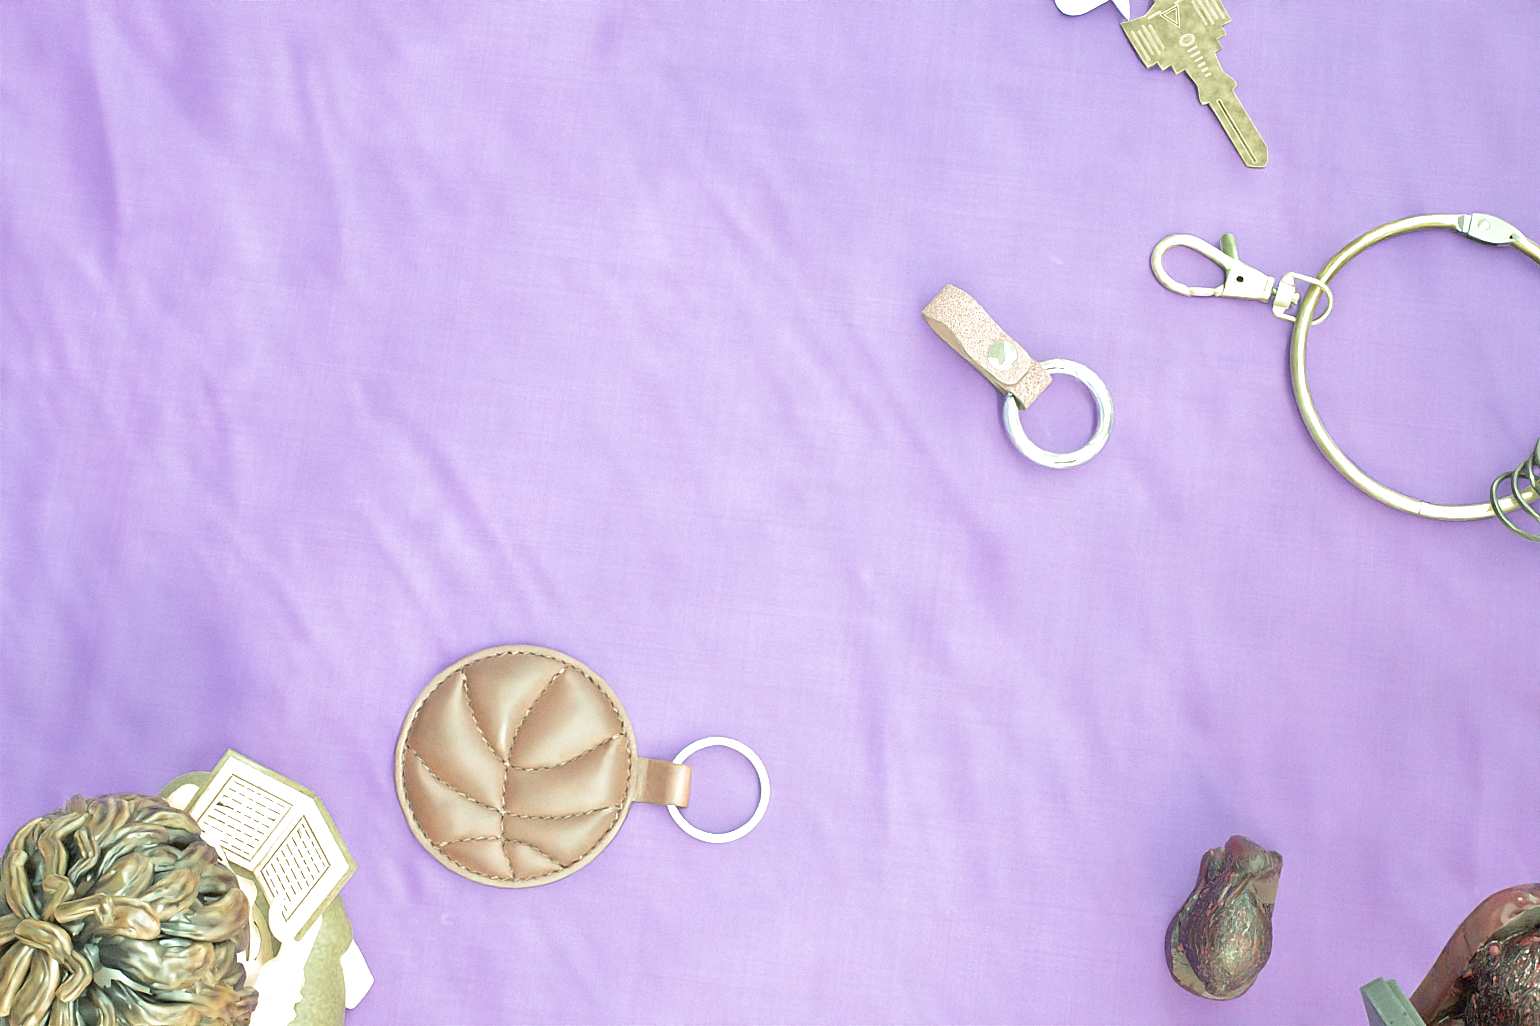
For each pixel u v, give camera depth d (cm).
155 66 83.0
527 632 79.1
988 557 79.6
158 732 78.4
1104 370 80.9
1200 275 81.6
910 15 83.4
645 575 79.5
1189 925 75.3
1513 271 81.6
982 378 80.8
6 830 77.8
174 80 82.9
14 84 82.9
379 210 82.0
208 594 79.3
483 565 79.5
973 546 79.7
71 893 63.3
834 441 80.4
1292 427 80.5
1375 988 53.0
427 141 82.5
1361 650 79.0
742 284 81.5
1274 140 82.5
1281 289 80.7
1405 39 83.3
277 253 81.7
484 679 78.0
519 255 81.7
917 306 81.3
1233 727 78.5
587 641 79.0
